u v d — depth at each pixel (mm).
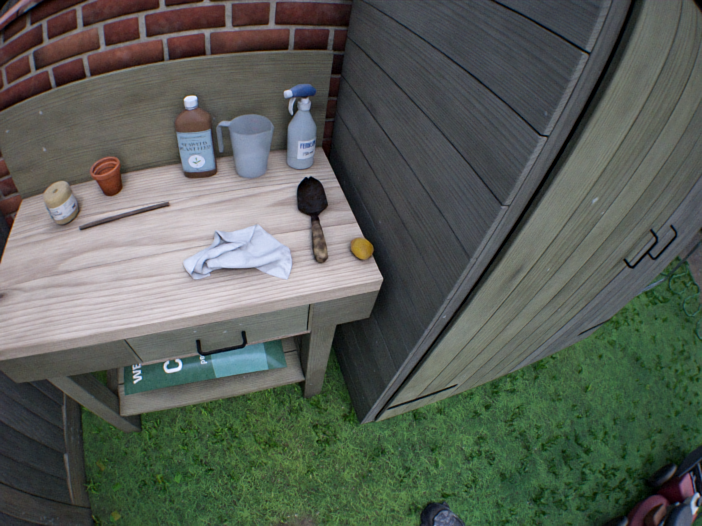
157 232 806
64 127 715
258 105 918
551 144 396
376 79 751
